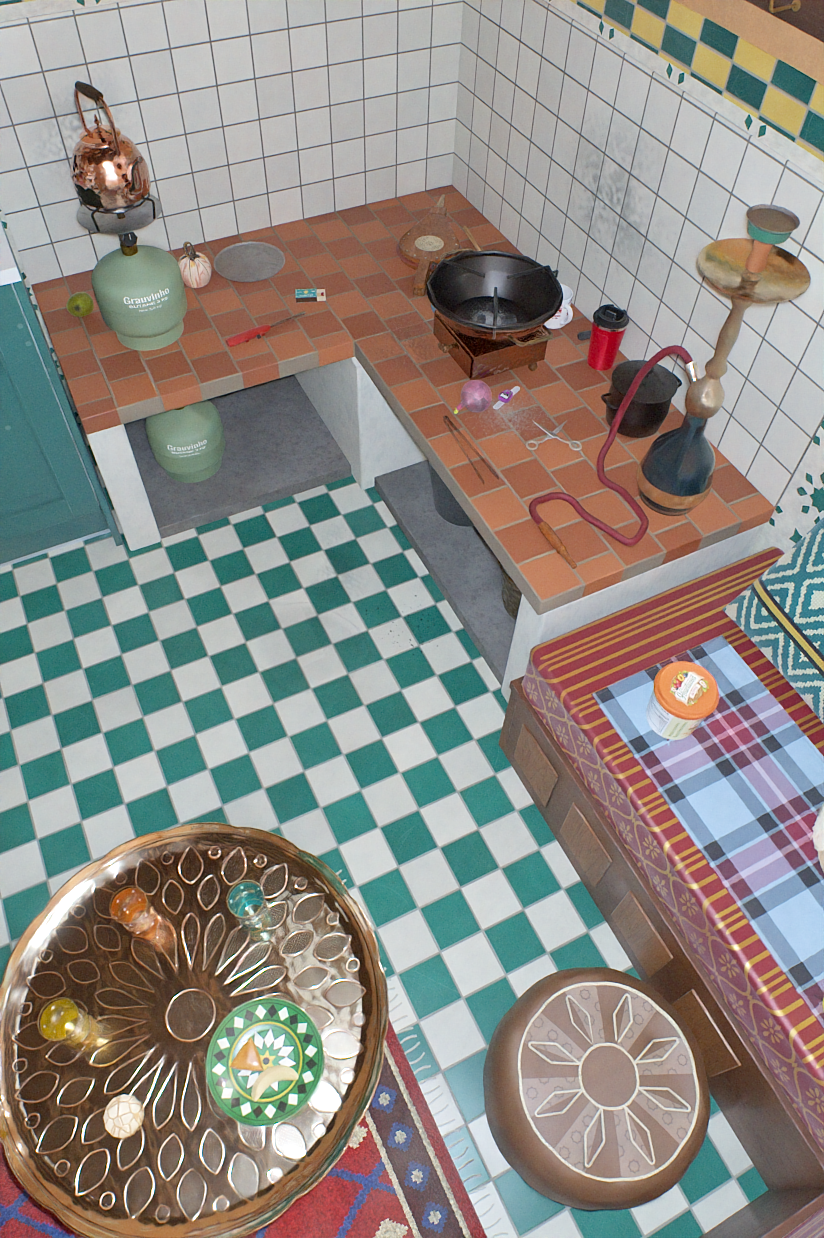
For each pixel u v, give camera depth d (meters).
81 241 2.184
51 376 1.855
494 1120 1.376
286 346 2.075
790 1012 1.258
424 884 1.804
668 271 1.829
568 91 1.910
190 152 2.139
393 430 2.342
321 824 1.878
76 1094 1.183
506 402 1.963
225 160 2.195
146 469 2.449
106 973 1.281
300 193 2.360
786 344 1.602
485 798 1.922
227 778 1.937
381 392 2.043
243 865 1.386
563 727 1.616
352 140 2.309
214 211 2.287
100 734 1.995
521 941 1.738
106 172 1.708
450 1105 1.558
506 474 1.830
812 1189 1.318
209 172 2.200
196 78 2.011
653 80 1.662
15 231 2.089
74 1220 1.082
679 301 1.832
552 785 1.756
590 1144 1.277
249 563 2.309
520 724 1.818
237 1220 1.093
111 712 2.030
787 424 1.673
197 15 1.909
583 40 1.802
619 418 1.798
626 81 1.731
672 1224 1.452
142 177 1.759
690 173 1.666
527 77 2.028
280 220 2.395
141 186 1.723
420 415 1.936
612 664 1.621
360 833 1.867
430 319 2.153
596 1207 1.276
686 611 1.699
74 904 1.337
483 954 1.721
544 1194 1.373
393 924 1.753
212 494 2.396
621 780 1.482
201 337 2.090
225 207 2.292
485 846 1.856
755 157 1.508
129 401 1.945
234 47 1.996
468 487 1.805
